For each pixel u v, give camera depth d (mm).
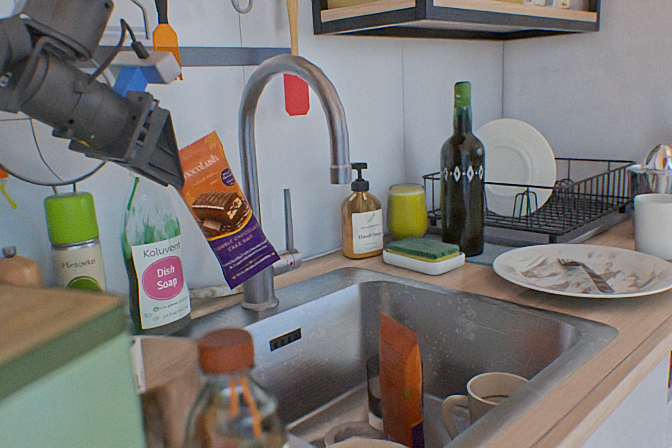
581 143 1401
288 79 932
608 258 966
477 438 518
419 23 1130
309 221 1091
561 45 1389
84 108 563
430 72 1293
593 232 1137
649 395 727
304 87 958
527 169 1152
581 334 719
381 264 1045
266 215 1017
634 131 1315
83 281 644
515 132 1159
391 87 1207
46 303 287
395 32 1162
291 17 918
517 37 1426
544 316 777
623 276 898
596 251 991
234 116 945
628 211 1332
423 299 911
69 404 258
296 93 947
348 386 951
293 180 1051
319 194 1100
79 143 632
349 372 950
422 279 954
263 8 959
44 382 245
